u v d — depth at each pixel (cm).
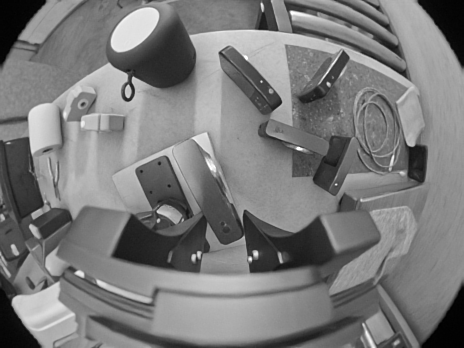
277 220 27.2
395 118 20.2
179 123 22.6
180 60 14.2
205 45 18.8
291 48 18.4
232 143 23.5
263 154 23.9
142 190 24.9
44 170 25.4
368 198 17.7
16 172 15.4
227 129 22.9
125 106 21.5
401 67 17.1
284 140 17.7
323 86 14.7
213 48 19.0
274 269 5.4
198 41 18.5
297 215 26.9
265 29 30.7
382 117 20.5
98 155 24.1
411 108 18.2
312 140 17.4
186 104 21.8
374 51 17.7
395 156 22.7
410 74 17.5
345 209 22.9
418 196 17.5
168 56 11.9
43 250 15.3
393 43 15.1
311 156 23.6
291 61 19.1
